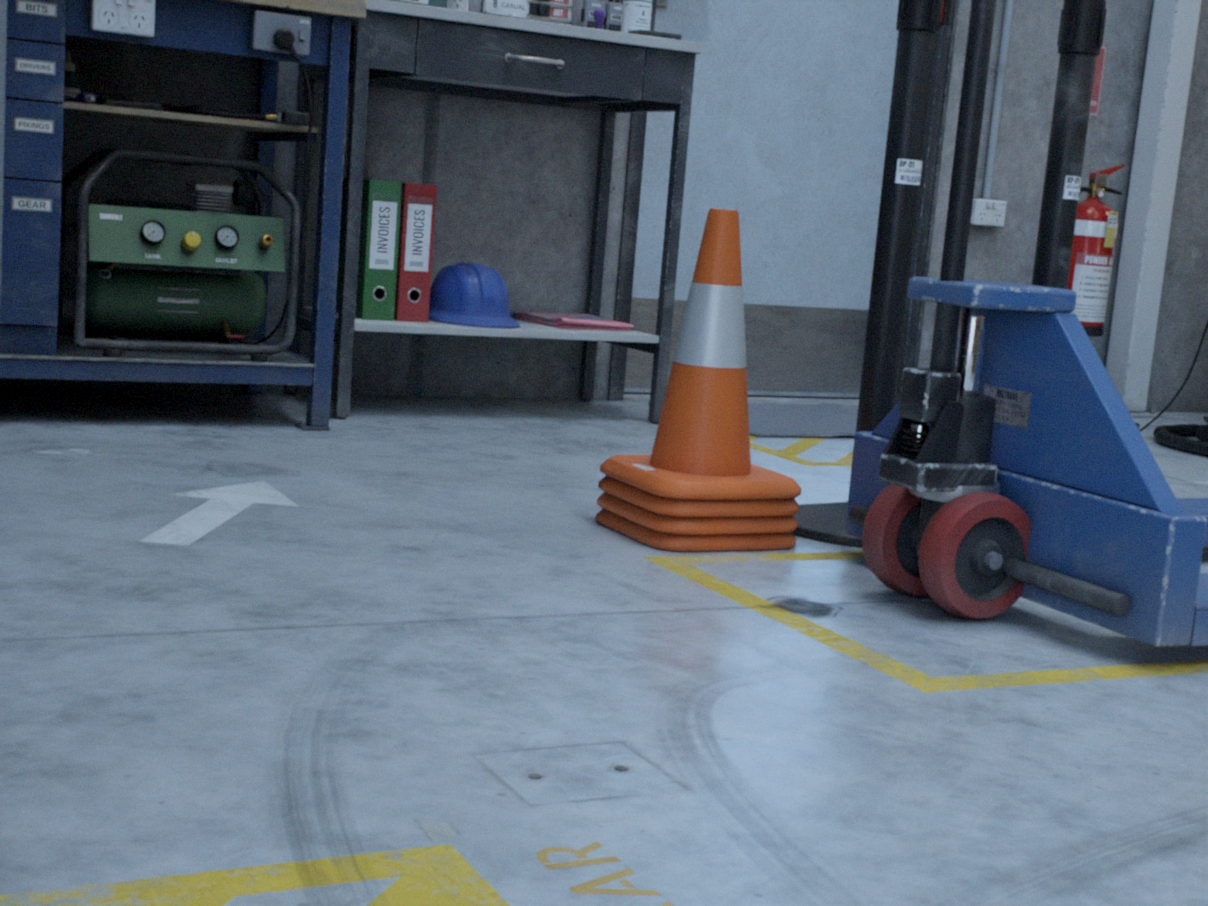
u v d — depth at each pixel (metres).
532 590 2.279
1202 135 5.333
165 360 3.403
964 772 1.665
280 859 1.317
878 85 4.875
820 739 1.731
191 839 1.343
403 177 4.176
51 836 1.328
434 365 4.299
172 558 2.295
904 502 2.376
